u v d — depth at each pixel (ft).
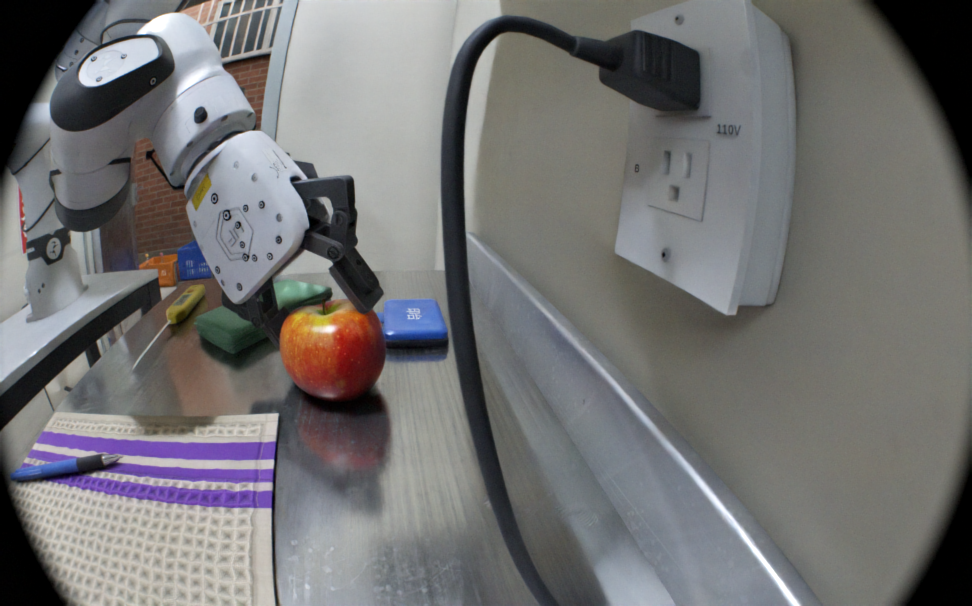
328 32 2.495
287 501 0.573
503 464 0.742
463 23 2.311
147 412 0.671
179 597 0.295
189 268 8.826
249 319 0.919
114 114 0.382
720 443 0.480
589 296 0.891
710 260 0.374
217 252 0.759
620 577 0.486
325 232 0.836
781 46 0.243
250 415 0.757
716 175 0.345
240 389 0.857
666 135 0.416
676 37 0.340
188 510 0.463
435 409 0.896
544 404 0.948
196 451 0.605
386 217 3.394
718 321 0.497
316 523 0.543
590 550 0.544
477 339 1.258
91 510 0.329
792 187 0.323
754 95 0.260
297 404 0.844
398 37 2.695
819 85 0.233
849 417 0.258
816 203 0.299
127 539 0.332
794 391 0.351
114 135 0.429
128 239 4.550
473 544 0.554
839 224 0.269
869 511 0.193
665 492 0.500
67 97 0.242
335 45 2.580
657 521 0.508
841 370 0.278
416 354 1.134
